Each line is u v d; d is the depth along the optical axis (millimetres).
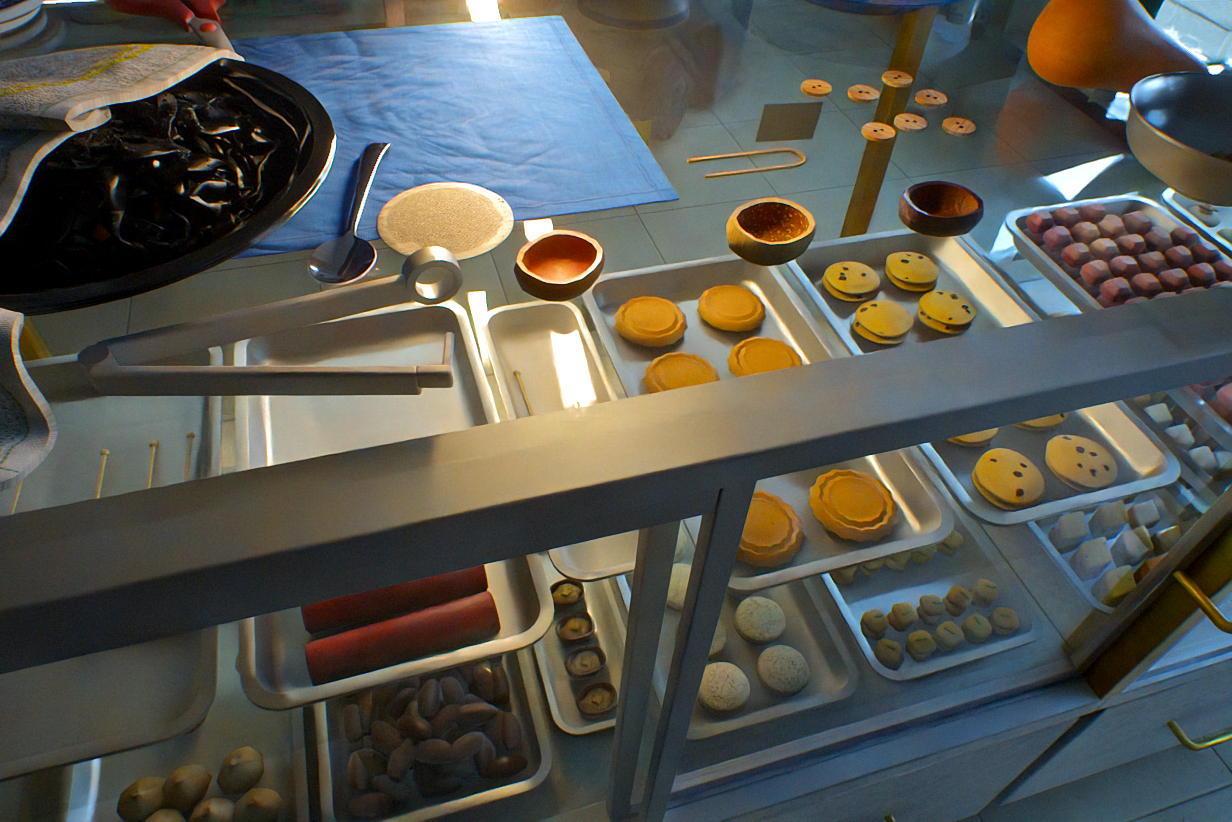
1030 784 1037
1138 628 770
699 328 799
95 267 381
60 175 371
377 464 334
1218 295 451
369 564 325
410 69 552
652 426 355
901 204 445
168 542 331
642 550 436
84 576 294
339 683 515
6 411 319
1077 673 839
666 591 467
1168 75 508
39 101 363
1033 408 389
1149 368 396
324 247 406
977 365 391
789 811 787
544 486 358
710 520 391
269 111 453
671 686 518
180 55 454
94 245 382
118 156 375
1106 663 816
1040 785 1062
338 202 443
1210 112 518
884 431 366
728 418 360
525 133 501
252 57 553
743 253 416
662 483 344
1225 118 516
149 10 583
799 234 430
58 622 296
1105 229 882
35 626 294
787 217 435
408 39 583
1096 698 833
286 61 552
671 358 748
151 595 300
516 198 453
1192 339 411
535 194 457
